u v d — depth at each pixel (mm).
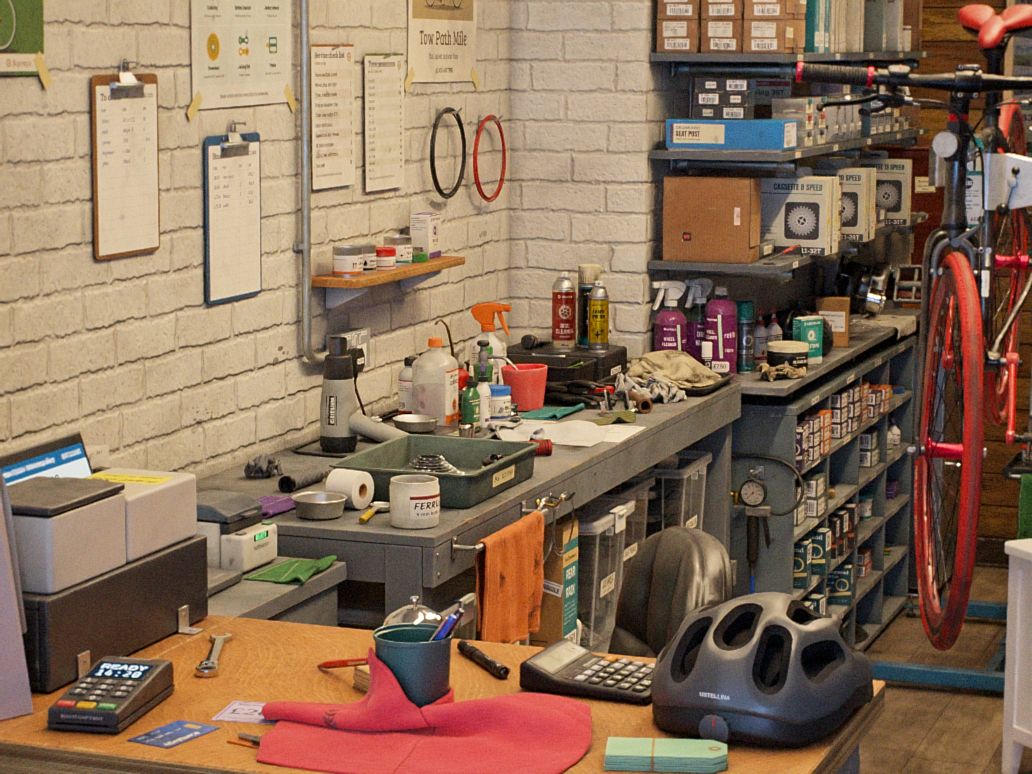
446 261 5335
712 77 5951
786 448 6002
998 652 6761
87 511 2637
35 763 2397
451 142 5647
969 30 4667
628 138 5906
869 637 7020
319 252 4990
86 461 3955
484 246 5889
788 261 5952
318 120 4925
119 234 4192
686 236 5916
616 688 2557
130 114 4204
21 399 3937
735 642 2440
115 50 4162
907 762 5940
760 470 6027
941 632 3994
